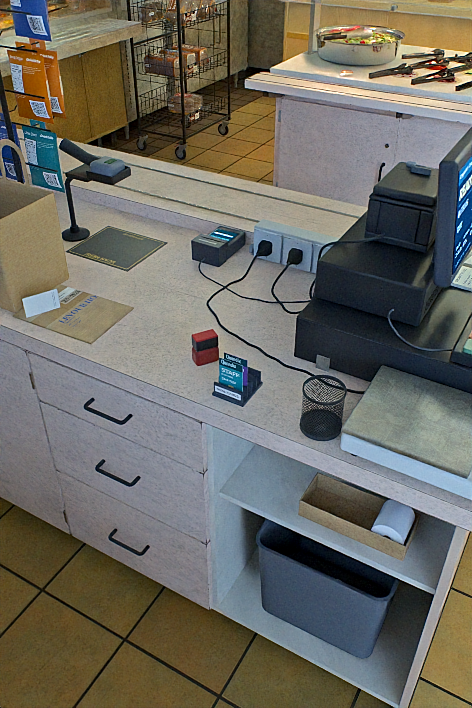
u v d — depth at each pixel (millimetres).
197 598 1770
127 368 1410
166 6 4604
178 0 4091
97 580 1966
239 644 1806
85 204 2086
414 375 1285
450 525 1444
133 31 4223
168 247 1854
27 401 1673
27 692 1701
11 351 1583
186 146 4686
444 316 1367
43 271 1622
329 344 1362
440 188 1142
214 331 1399
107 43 4051
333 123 3309
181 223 1949
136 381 1389
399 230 1383
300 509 1451
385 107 2955
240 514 1712
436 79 3078
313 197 2131
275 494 1515
